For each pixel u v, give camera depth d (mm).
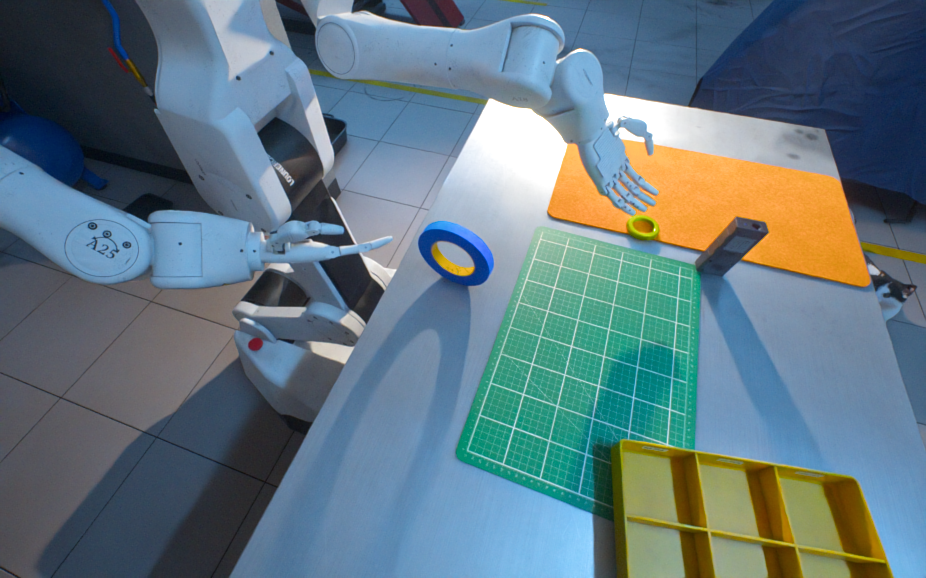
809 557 458
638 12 3399
